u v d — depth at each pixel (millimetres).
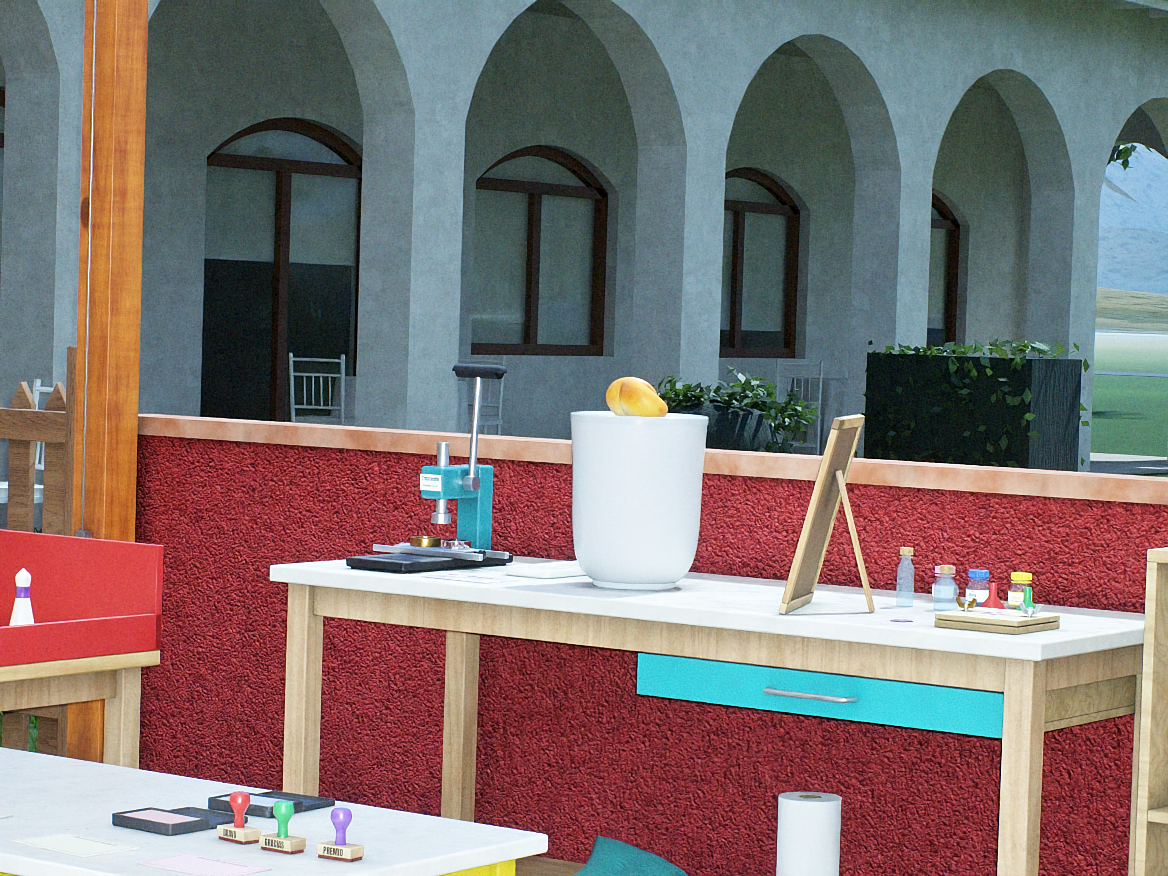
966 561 5347
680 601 5072
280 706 6315
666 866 5472
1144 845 4739
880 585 5452
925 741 5403
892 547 5436
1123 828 5176
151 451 6524
